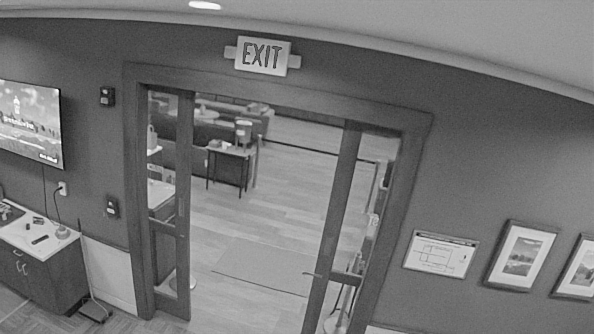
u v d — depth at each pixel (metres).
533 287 2.018
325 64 1.943
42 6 1.876
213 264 3.990
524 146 1.817
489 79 1.760
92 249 2.858
